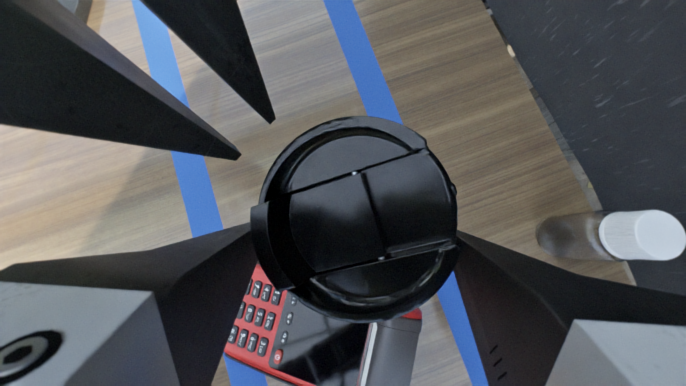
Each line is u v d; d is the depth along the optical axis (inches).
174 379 2.18
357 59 12.06
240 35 2.24
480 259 3.04
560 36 9.71
